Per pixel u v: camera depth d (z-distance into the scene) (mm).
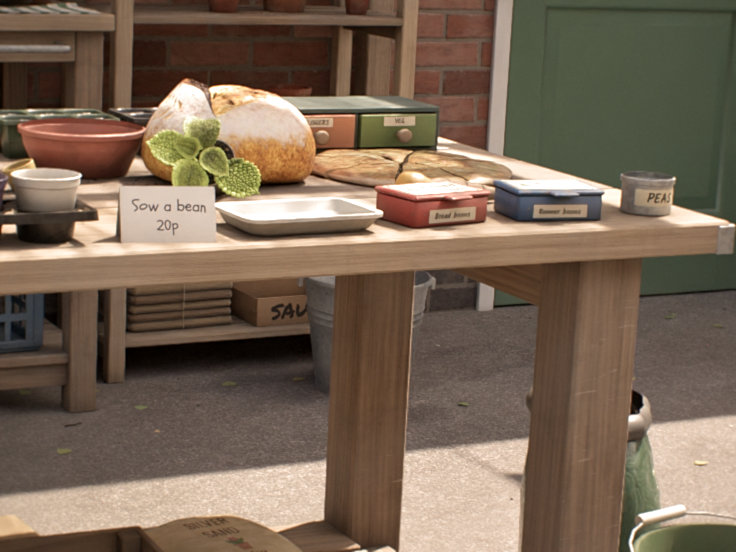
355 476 2762
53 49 3751
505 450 3916
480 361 4636
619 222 2192
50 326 4231
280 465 3740
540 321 2281
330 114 2669
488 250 2082
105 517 3388
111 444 3819
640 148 5347
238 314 4532
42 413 4009
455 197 2091
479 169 2440
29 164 2180
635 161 5349
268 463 3749
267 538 2601
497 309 5213
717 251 2233
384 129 2638
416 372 4502
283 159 2292
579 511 2270
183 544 2566
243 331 4402
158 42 4596
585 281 2202
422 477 3711
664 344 4906
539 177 2501
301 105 2612
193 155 2171
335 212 2117
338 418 2789
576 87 5202
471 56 5020
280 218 1985
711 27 5376
